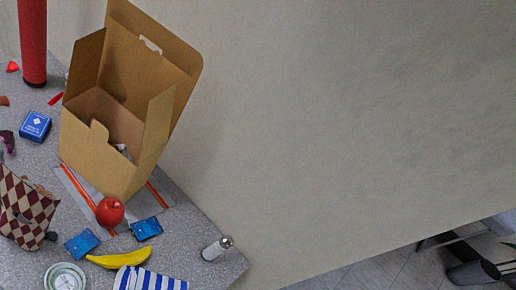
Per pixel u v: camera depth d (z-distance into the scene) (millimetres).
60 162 663
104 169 580
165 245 633
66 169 658
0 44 1044
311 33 379
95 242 586
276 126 474
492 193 334
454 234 1971
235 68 475
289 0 379
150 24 426
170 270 610
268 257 632
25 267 545
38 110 714
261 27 418
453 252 2026
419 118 346
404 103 349
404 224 413
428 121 342
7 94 713
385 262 1850
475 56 293
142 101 530
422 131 350
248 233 639
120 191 594
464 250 1976
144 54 464
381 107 366
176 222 665
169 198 689
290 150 478
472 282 1820
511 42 274
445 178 356
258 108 481
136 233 616
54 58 806
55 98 734
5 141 633
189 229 665
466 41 292
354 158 417
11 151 632
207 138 588
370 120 381
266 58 434
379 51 342
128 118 581
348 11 343
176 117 505
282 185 520
